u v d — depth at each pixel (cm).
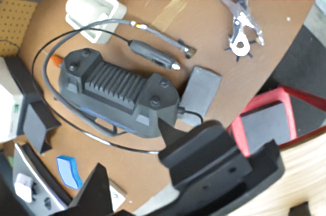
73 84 27.8
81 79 26.6
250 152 92.1
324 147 26.1
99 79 28.5
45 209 55.3
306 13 24.2
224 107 33.6
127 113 27.3
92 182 14.4
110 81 28.6
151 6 36.2
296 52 94.3
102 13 35.4
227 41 31.7
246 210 34.6
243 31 28.7
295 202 29.4
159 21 36.0
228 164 6.2
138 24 34.6
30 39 53.7
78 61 27.9
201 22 33.0
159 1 35.4
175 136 10.8
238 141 103.7
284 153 30.4
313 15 83.4
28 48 54.6
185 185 6.7
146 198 43.3
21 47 56.7
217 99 33.9
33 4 49.5
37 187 53.5
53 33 48.3
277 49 28.2
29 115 48.8
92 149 47.5
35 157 58.4
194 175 6.6
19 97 43.8
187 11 33.6
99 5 33.9
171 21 35.1
